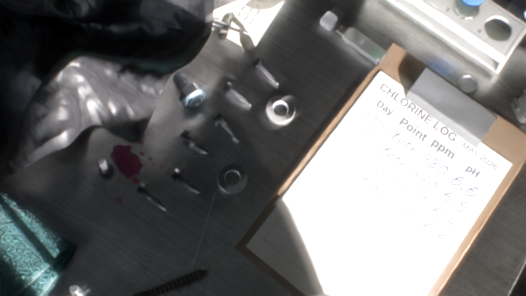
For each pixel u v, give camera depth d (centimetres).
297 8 78.2
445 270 67.9
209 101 74.2
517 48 76.6
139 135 72.3
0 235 68.1
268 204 70.1
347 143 72.2
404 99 73.9
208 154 72.2
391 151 71.9
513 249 68.9
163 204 70.0
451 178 70.9
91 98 70.9
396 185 70.7
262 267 67.9
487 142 72.5
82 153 72.1
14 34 76.4
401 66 75.4
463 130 72.0
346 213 69.6
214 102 74.2
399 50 76.1
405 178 70.9
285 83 75.0
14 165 69.6
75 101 69.1
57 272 67.4
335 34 77.1
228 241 69.0
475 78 74.8
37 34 75.0
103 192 70.7
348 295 66.8
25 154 68.7
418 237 68.8
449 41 76.7
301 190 70.4
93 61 67.4
